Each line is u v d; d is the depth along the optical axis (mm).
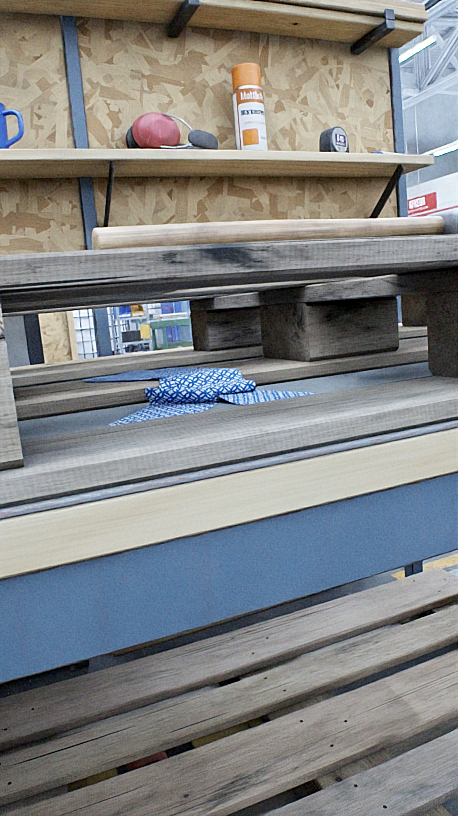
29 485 346
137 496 367
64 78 1195
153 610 386
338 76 1432
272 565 416
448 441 458
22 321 1390
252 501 398
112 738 1069
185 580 392
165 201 1308
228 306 1013
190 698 1167
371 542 447
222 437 391
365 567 448
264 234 449
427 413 453
